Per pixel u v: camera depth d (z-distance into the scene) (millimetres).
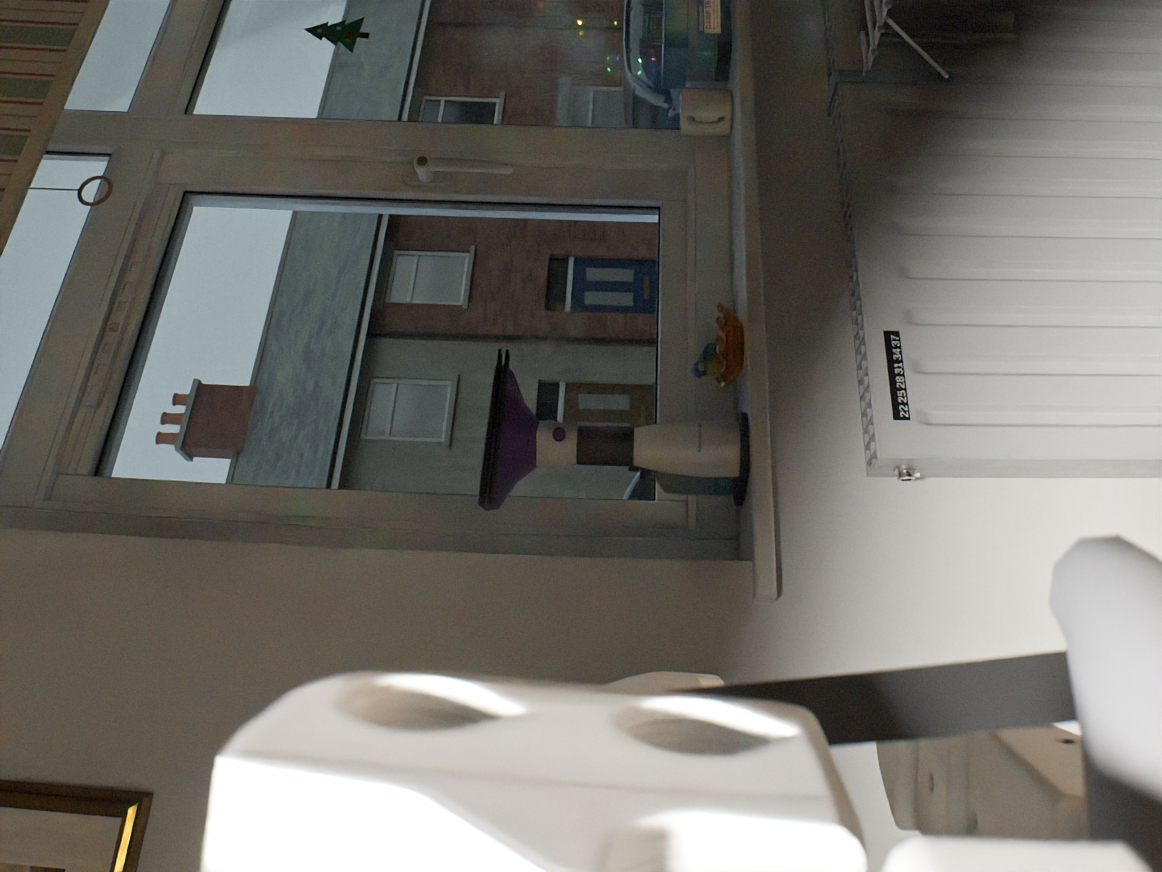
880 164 1290
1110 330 1159
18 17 1463
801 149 1430
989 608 1076
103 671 1017
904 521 1130
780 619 1067
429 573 1087
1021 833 72
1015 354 1141
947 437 1082
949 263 1211
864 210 1252
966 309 1177
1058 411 1109
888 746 96
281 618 1055
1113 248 1223
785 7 1588
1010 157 1300
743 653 1047
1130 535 1123
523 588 1081
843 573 1096
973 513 1136
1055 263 1211
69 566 1077
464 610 1066
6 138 1338
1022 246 1223
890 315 1167
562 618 1064
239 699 1007
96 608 1053
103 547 1091
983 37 1422
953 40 1365
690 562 1101
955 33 1351
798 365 1240
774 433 1189
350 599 1069
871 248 1219
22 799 931
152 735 983
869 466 1120
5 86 1389
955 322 1174
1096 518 1134
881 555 1108
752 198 1345
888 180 1278
